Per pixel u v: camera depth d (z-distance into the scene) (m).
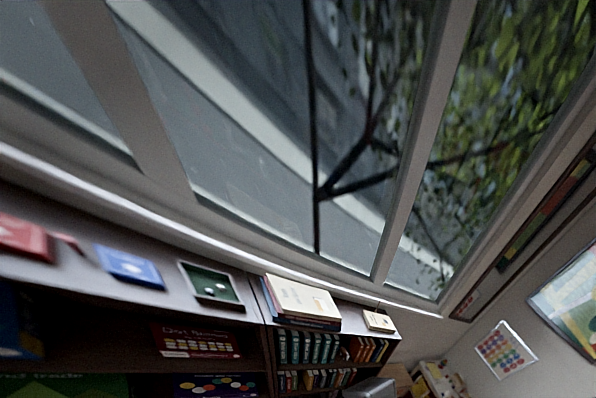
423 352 2.312
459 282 1.552
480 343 2.243
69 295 0.762
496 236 1.313
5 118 0.596
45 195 0.626
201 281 0.689
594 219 1.534
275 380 1.048
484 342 2.204
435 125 0.800
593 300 1.548
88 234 0.617
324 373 1.301
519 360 1.960
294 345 0.935
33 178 0.616
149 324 0.797
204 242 0.712
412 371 2.461
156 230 0.699
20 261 0.528
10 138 0.594
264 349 0.834
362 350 1.277
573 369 1.683
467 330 2.341
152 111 0.604
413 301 1.491
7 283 0.700
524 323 1.884
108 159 0.638
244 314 0.708
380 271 1.132
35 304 0.728
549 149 1.100
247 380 1.121
